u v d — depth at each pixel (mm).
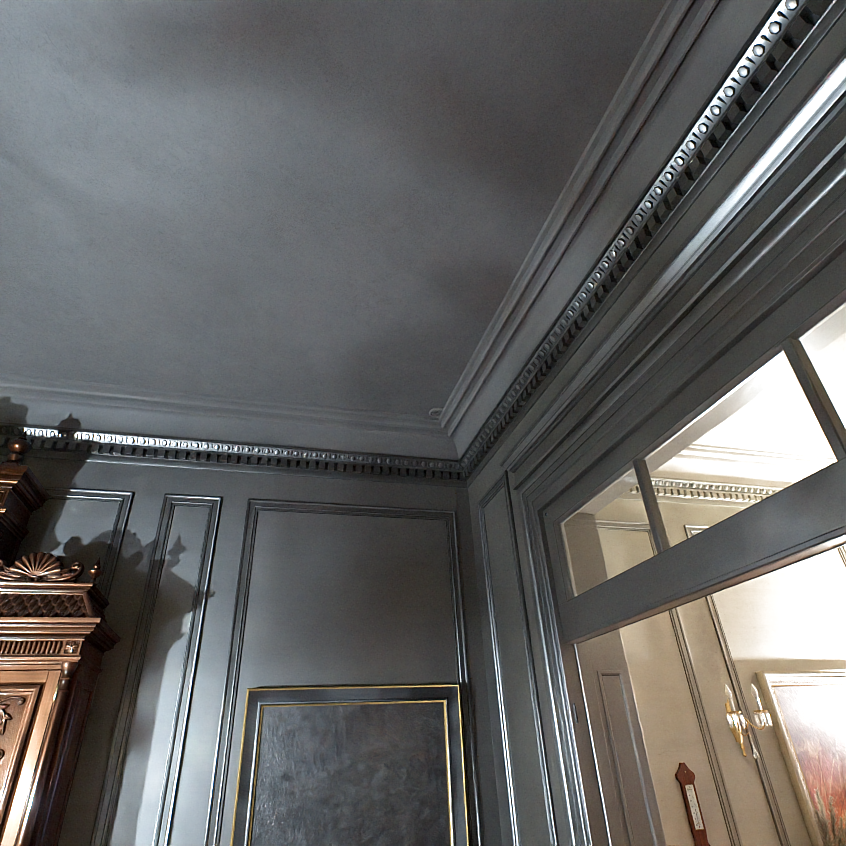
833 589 4164
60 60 1754
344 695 2889
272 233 2363
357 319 2847
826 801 3305
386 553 3406
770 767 3338
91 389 3203
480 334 2994
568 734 2269
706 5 1647
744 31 1619
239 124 1955
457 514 3666
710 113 1754
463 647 3223
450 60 1807
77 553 2962
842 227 1340
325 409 3523
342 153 2066
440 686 3017
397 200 2251
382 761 2807
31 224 2269
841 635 3968
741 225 1623
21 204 2188
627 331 2073
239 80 1830
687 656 3563
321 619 3109
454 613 3316
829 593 4135
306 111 1927
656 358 1941
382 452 3677
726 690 3368
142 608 2893
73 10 1641
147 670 2771
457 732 2936
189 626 2914
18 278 2511
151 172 2097
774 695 3557
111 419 3299
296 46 1751
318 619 3105
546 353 2740
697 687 3467
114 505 3137
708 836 3049
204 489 3318
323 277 2590
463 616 3311
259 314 2783
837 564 4302
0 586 2439
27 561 2524
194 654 2848
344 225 2344
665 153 1926
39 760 2157
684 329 1815
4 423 3131
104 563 2964
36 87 1820
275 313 2782
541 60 1820
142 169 2084
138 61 1767
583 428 2357
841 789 3367
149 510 3172
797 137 1433
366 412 3584
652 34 1751
